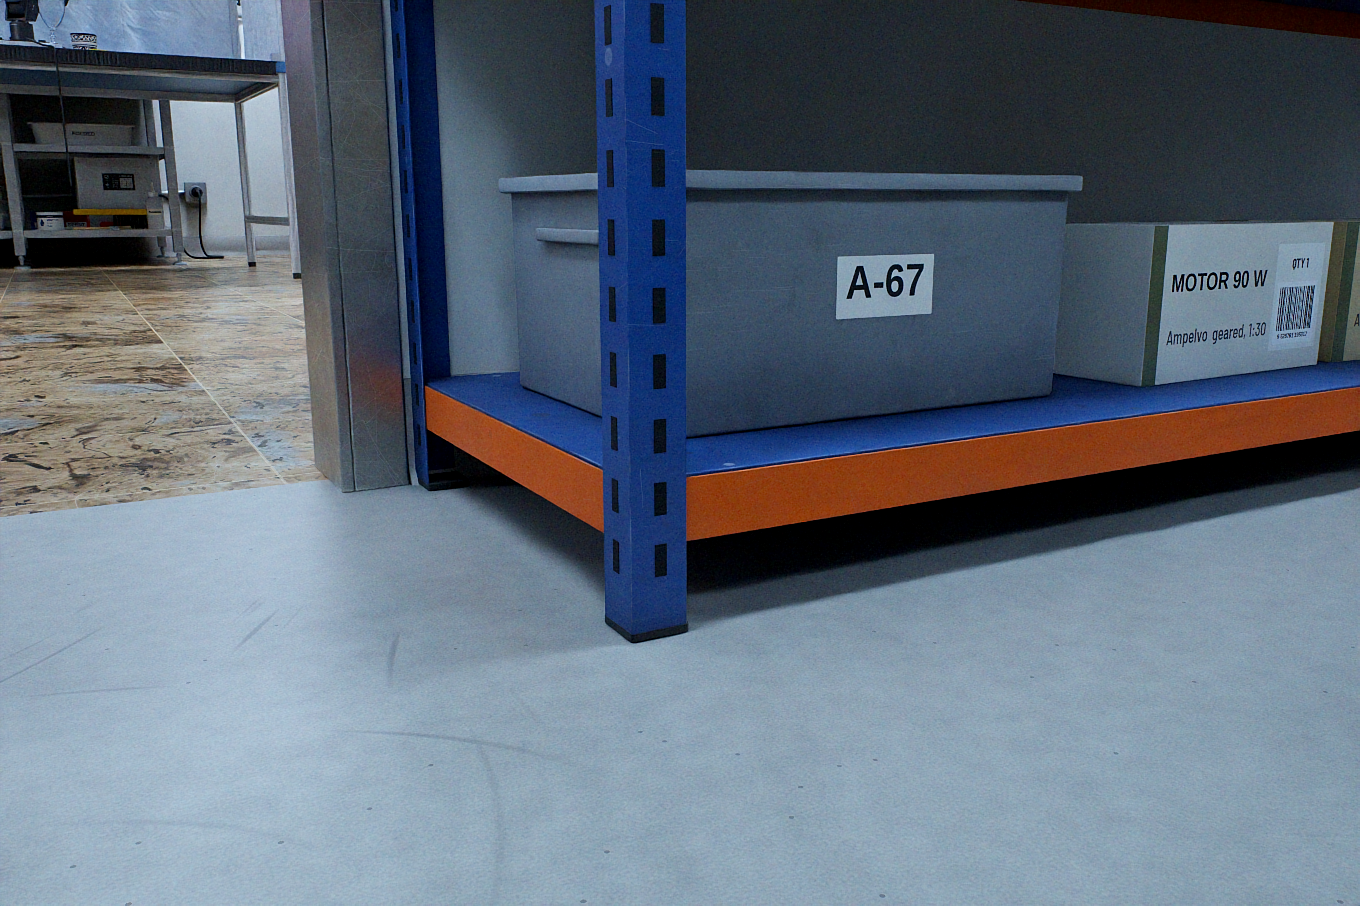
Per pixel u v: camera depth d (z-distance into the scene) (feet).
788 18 3.852
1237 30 4.960
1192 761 1.742
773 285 2.563
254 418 4.549
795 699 1.959
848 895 1.405
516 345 3.587
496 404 2.977
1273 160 5.243
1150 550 2.799
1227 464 3.720
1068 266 3.410
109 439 4.145
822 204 2.586
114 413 4.662
